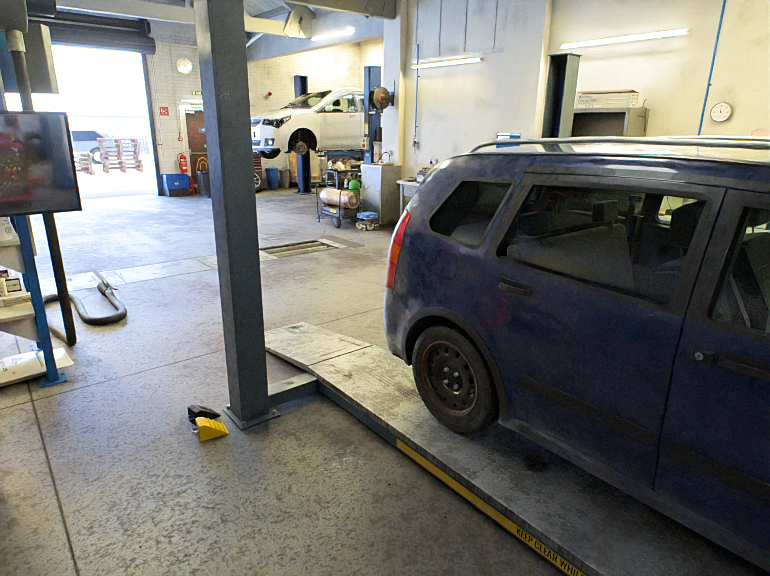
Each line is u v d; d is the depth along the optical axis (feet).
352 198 28.449
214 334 14.154
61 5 25.413
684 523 5.991
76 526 7.388
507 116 23.068
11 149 9.476
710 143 5.792
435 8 25.797
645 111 18.448
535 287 6.898
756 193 5.169
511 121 22.949
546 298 6.776
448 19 25.271
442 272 8.299
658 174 5.931
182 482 8.316
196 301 16.753
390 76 28.693
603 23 19.436
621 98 18.277
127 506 7.783
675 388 5.605
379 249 24.034
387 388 10.308
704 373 5.334
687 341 5.443
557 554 6.568
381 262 21.765
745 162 5.382
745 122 16.127
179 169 41.397
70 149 10.047
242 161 8.609
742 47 15.840
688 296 5.457
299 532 7.325
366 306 16.472
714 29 16.693
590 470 6.884
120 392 11.062
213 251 23.303
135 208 34.675
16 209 9.810
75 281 18.637
